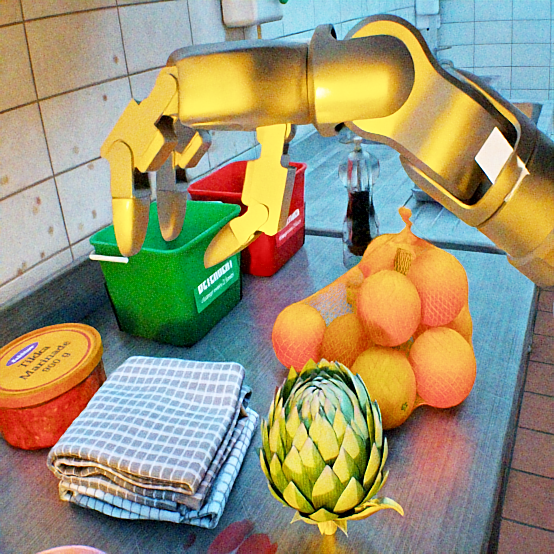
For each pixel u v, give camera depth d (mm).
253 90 290
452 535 463
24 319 785
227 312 841
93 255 764
